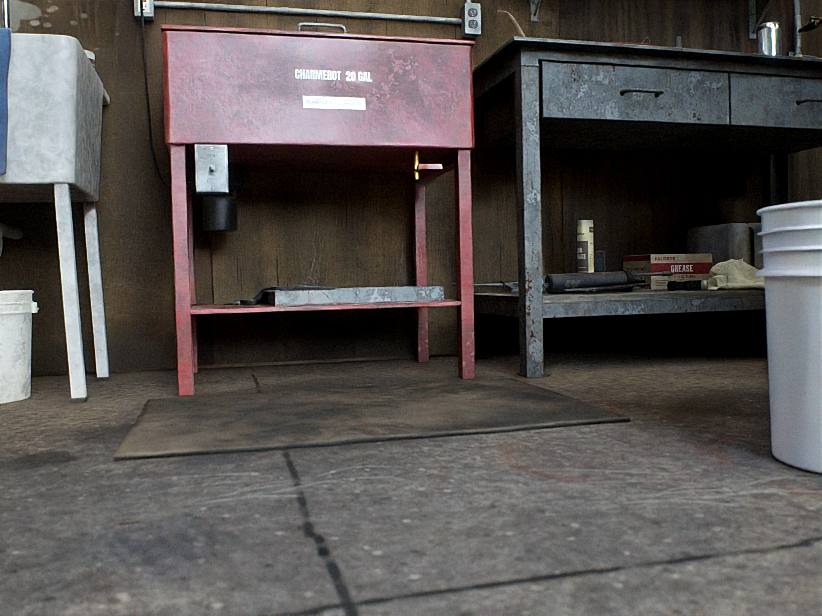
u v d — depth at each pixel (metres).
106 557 0.779
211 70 1.873
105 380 2.211
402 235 2.593
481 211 2.661
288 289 2.237
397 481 1.054
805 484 0.981
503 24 2.653
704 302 2.218
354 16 2.506
